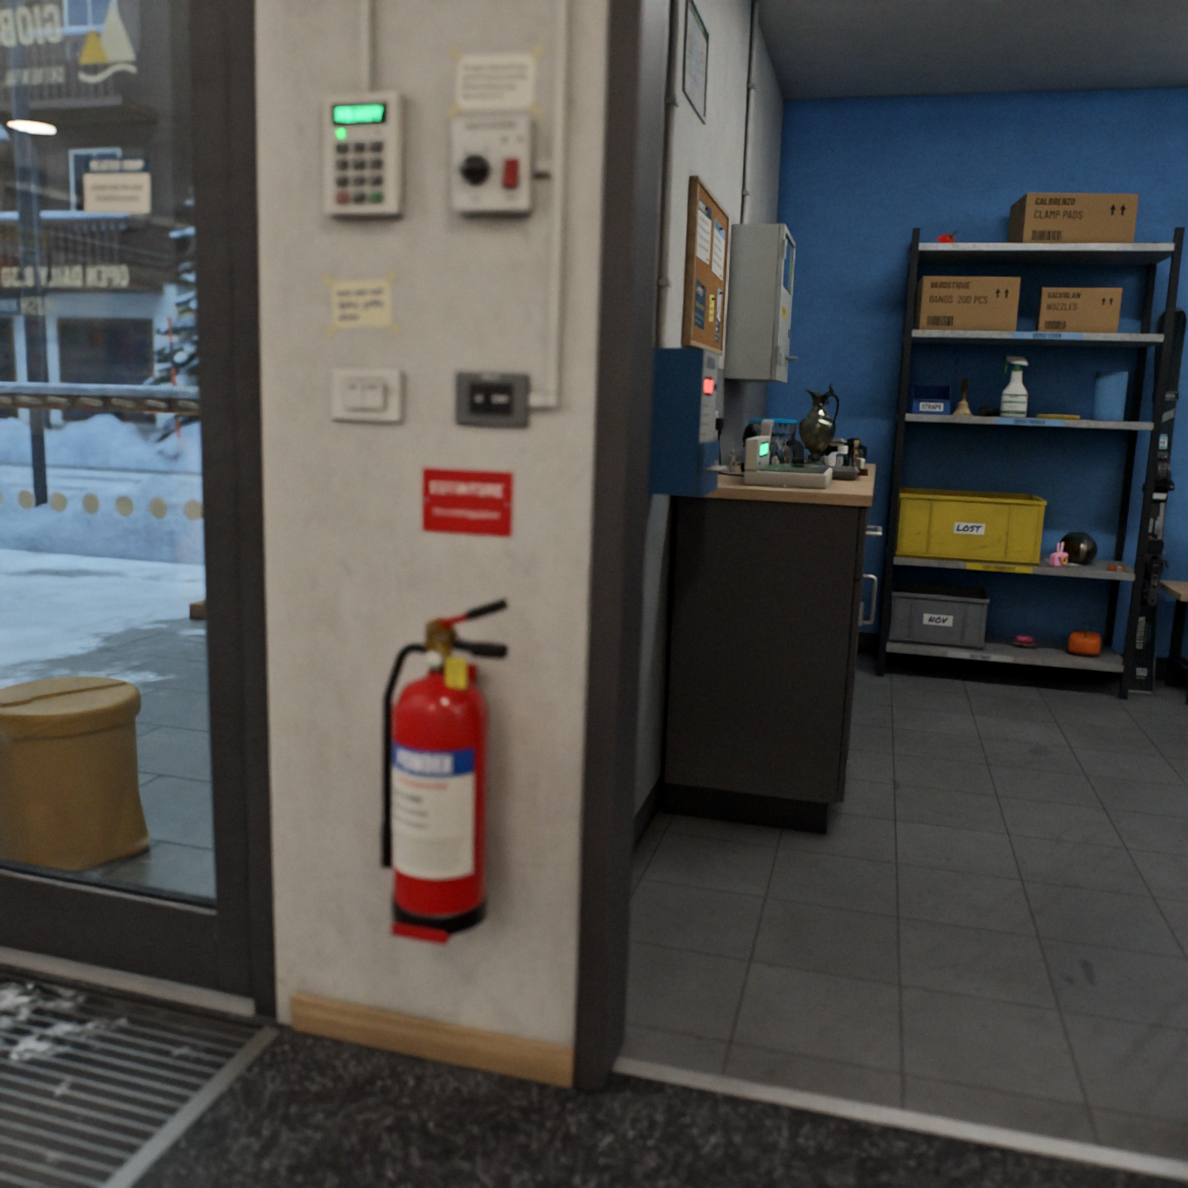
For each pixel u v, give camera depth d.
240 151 1.669
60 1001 1.943
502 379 1.594
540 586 1.642
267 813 1.860
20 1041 1.819
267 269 1.678
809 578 2.747
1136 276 4.420
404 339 1.635
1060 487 4.636
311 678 1.779
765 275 3.467
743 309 3.504
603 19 1.477
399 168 1.574
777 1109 1.721
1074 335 4.131
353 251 1.634
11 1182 1.492
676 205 2.587
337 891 1.835
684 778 2.930
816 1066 1.837
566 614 1.638
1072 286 4.493
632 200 1.497
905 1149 1.633
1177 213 4.341
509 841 1.729
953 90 4.437
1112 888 2.565
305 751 1.806
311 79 1.607
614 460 1.566
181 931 1.981
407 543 1.691
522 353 1.588
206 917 1.959
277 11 1.604
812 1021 1.973
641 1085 1.773
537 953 1.749
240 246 1.696
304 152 1.629
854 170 4.651
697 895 2.470
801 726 2.817
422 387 1.640
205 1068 1.768
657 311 2.469
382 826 1.655
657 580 2.717
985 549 4.374
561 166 1.516
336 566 1.732
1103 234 4.116
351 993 1.863
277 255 1.670
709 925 2.329
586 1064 1.746
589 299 1.548
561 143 1.511
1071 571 4.276
